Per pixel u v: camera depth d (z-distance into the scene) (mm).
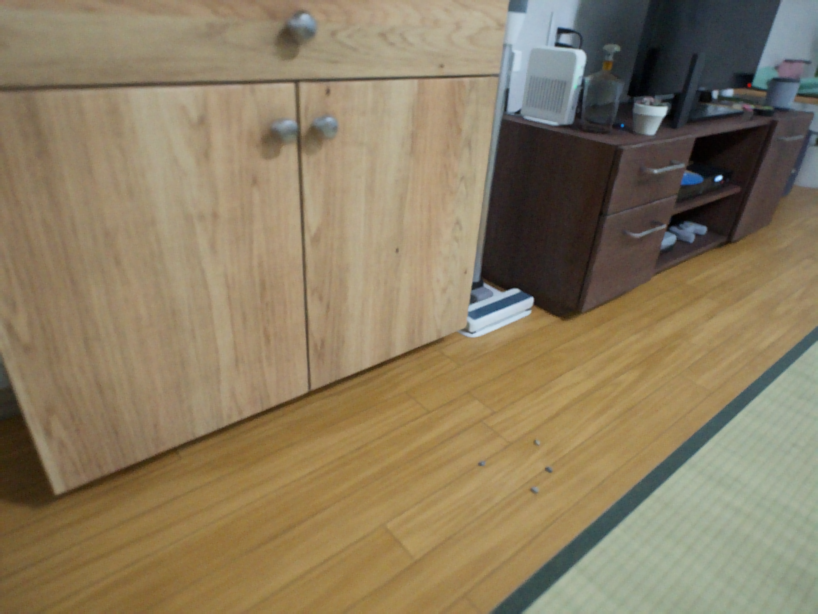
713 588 722
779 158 1743
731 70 1618
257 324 822
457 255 1059
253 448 897
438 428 967
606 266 1274
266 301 815
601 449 944
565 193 1240
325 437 930
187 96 624
